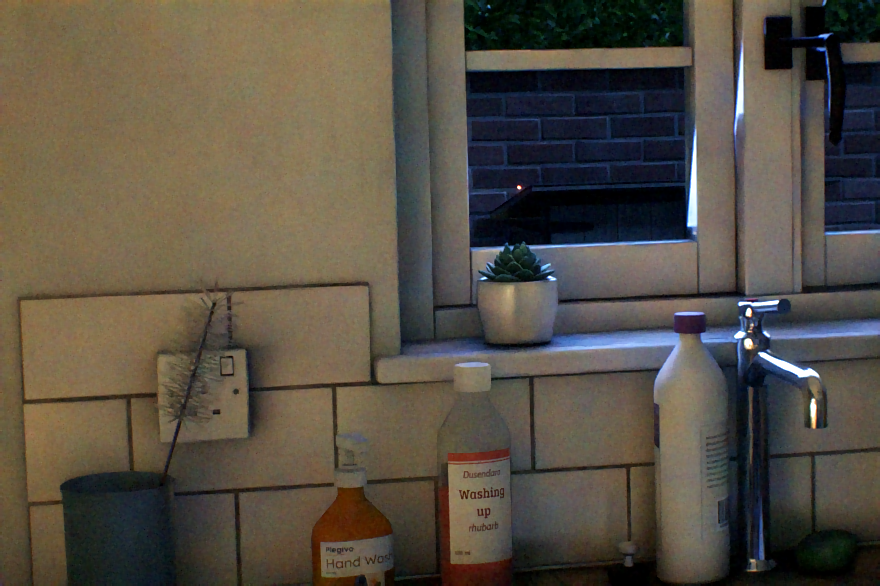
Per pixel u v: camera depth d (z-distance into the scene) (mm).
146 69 1783
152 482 1757
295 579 1845
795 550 1941
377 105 1829
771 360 1774
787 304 1762
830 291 2065
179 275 1806
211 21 1791
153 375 1800
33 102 1765
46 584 1797
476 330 1981
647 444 1904
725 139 2042
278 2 1801
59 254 1782
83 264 1787
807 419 1691
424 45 1944
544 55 2000
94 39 1771
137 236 1795
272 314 1818
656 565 1835
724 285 2056
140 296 1791
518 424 1876
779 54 2014
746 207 2028
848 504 1953
